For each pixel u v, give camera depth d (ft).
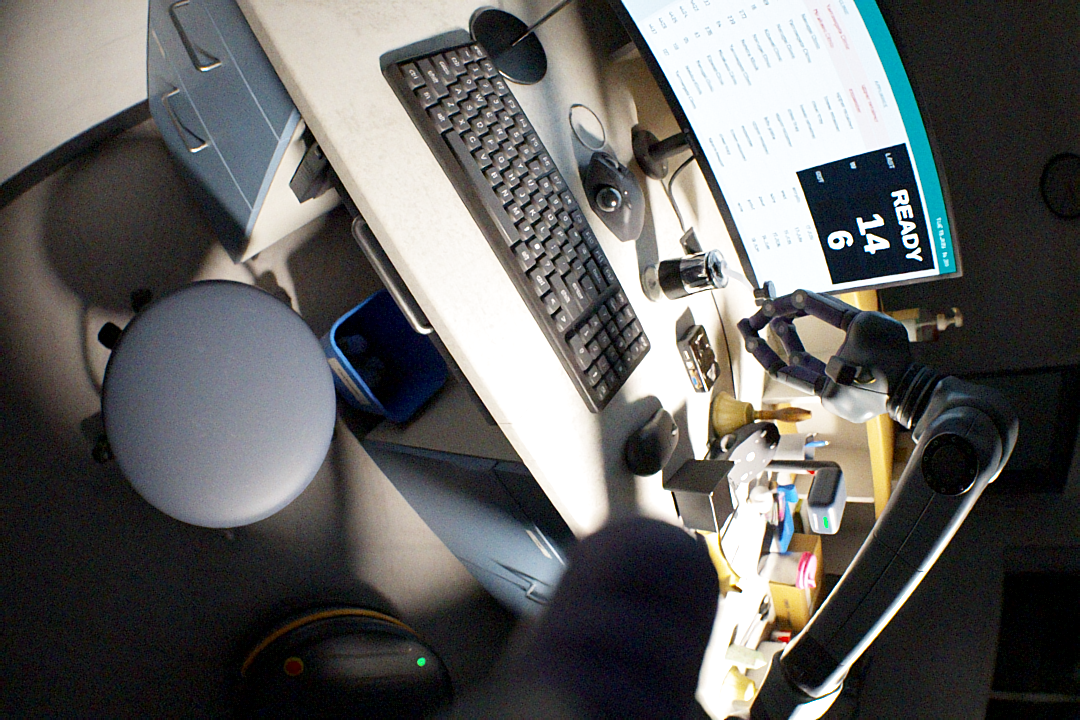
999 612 4.743
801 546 3.007
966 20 3.001
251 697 2.439
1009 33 2.673
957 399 0.916
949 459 0.796
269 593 3.375
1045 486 5.284
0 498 1.949
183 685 2.700
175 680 2.665
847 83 1.267
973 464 0.739
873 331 1.168
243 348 1.904
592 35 2.033
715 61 1.534
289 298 3.617
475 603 4.714
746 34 1.386
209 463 1.759
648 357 2.044
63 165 2.340
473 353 1.457
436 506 3.411
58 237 2.392
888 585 0.939
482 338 1.481
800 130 1.503
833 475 1.910
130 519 2.700
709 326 2.442
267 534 3.446
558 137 1.786
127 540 2.655
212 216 2.854
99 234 2.639
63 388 2.429
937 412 0.973
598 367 1.733
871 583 0.989
